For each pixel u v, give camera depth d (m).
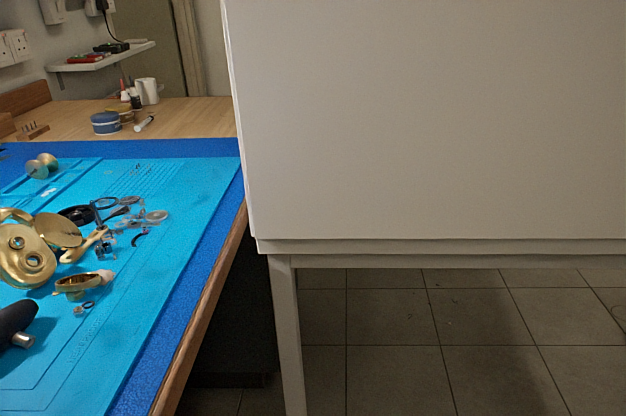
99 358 0.454
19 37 1.284
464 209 0.590
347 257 0.654
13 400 0.412
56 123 1.216
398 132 0.549
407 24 0.493
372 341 1.546
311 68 0.520
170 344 0.472
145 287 0.554
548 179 0.565
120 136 1.097
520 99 0.522
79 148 1.025
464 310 1.666
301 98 0.537
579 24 0.483
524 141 0.544
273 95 0.537
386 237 0.616
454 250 0.626
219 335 1.283
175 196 0.777
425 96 0.527
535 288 1.761
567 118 0.529
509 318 1.620
